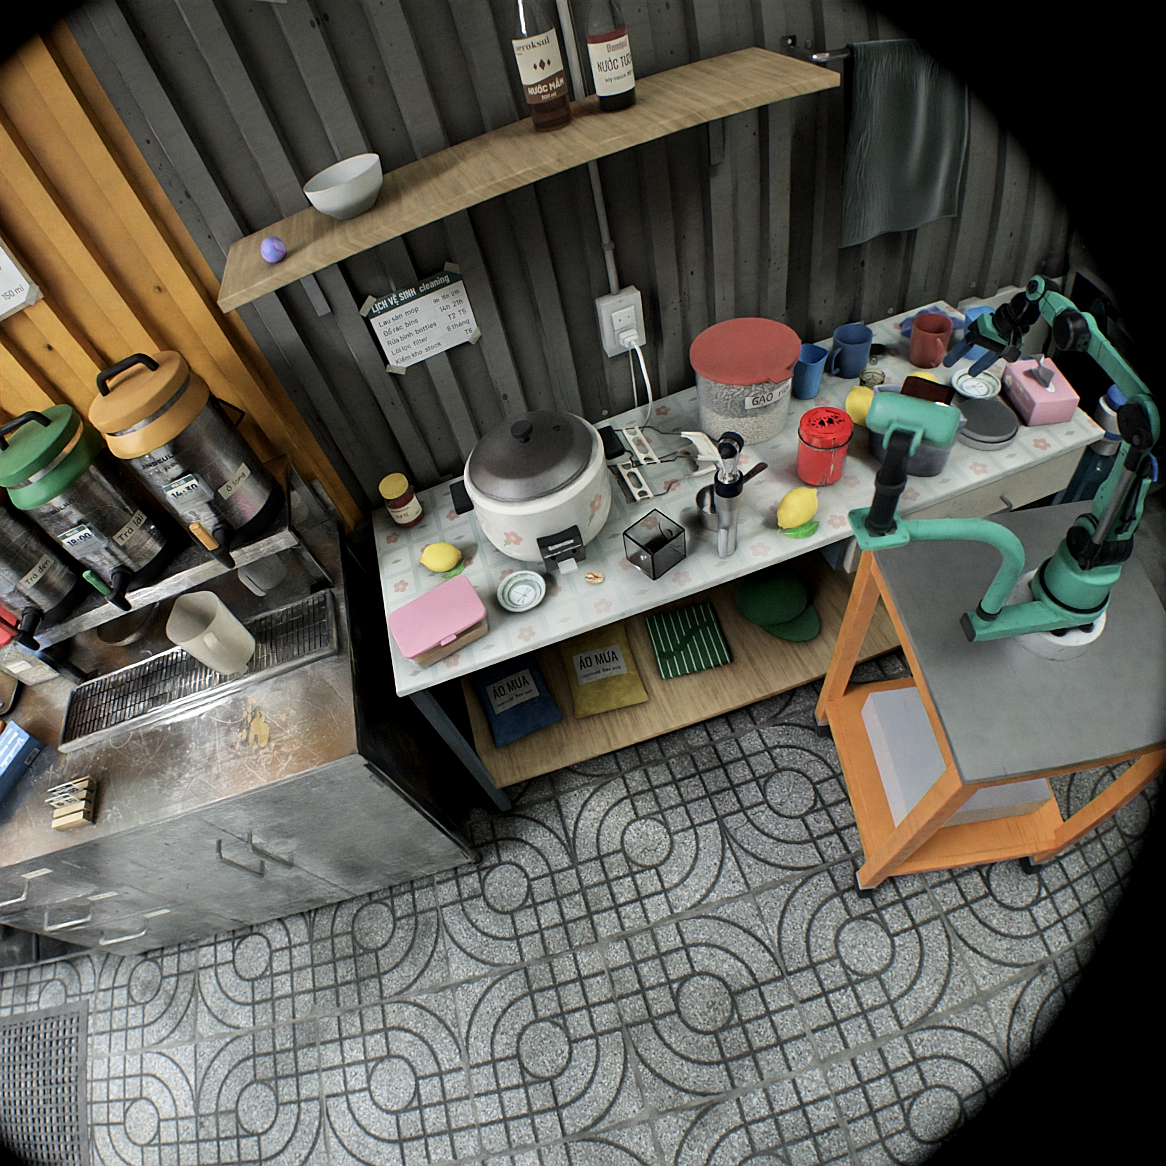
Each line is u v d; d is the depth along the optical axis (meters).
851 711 1.441
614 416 1.424
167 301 1.081
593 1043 1.390
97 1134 1.540
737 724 1.731
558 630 1.132
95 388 1.148
